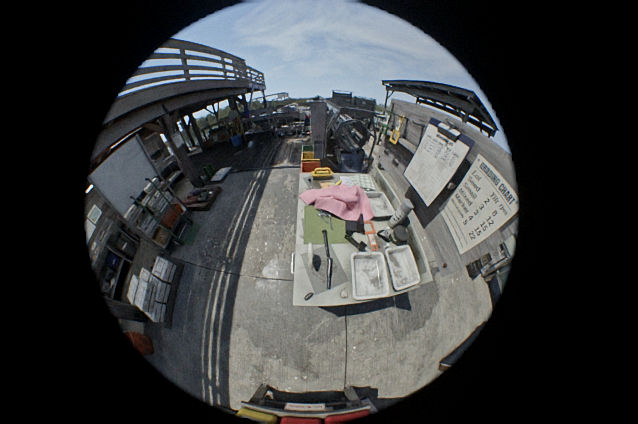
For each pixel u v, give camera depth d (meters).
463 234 0.204
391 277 0.434
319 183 0.909
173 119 1.326
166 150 2.537
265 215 1.839
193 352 0.524
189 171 2.051
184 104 1.361
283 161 2.906
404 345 0.565
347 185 0.880
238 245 1.526
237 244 1.536
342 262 0.533
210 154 4.037
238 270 1.305
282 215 1.823
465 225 0.199
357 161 1.559
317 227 0.664
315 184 0.902
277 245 1.515
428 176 0.339
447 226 0.284
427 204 0.351
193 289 1.086
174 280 1.035
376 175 0.875
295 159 2.937
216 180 2.519
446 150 0.232
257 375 0.509
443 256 0.285
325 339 0.805
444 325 0.498
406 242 0.544
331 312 0.987
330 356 0.674
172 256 1.359
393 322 0.791
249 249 1.488
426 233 0.400
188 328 0.728
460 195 0.221
